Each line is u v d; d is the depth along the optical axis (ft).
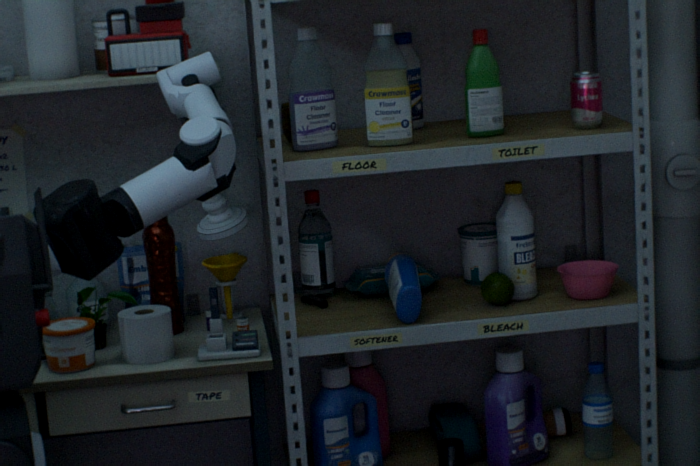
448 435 10.715
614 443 10.886
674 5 10.631
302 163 9.683
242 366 9.801
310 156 9.799
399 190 11.179
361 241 11.226
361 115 11.031
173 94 9.455
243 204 11.066
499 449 10.454
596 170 11.269
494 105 10.037
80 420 9.795
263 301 11.234
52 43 10.171
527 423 10.574
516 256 10.365
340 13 10.861
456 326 10.028
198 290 11.160
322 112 9.986
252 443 11.268
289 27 10.839
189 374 9.771
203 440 11.403
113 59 10.003
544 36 11.067
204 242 11.091
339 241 11.207
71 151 10.841
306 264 10.836
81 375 9.750
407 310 10.006
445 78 11.046
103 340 10.331
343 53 10.923
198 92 9.401
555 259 11.429
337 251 11.221
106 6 10.659
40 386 9.674
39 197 8.357
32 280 8.408
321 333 9.985
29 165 10.827
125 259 10.804
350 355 10.788
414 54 10.598
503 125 10.117
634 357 11.668
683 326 11.138
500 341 11.513
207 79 9.663
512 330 10.078
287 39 10.855
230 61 10.841
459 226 11.289
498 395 10.372
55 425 9.783
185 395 9.842
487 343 11.505
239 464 11.476
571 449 10.834
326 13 10.849
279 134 9.620
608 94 11.212
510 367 10.392
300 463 10.959
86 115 10.801
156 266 10.454
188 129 8.966
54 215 8.470
